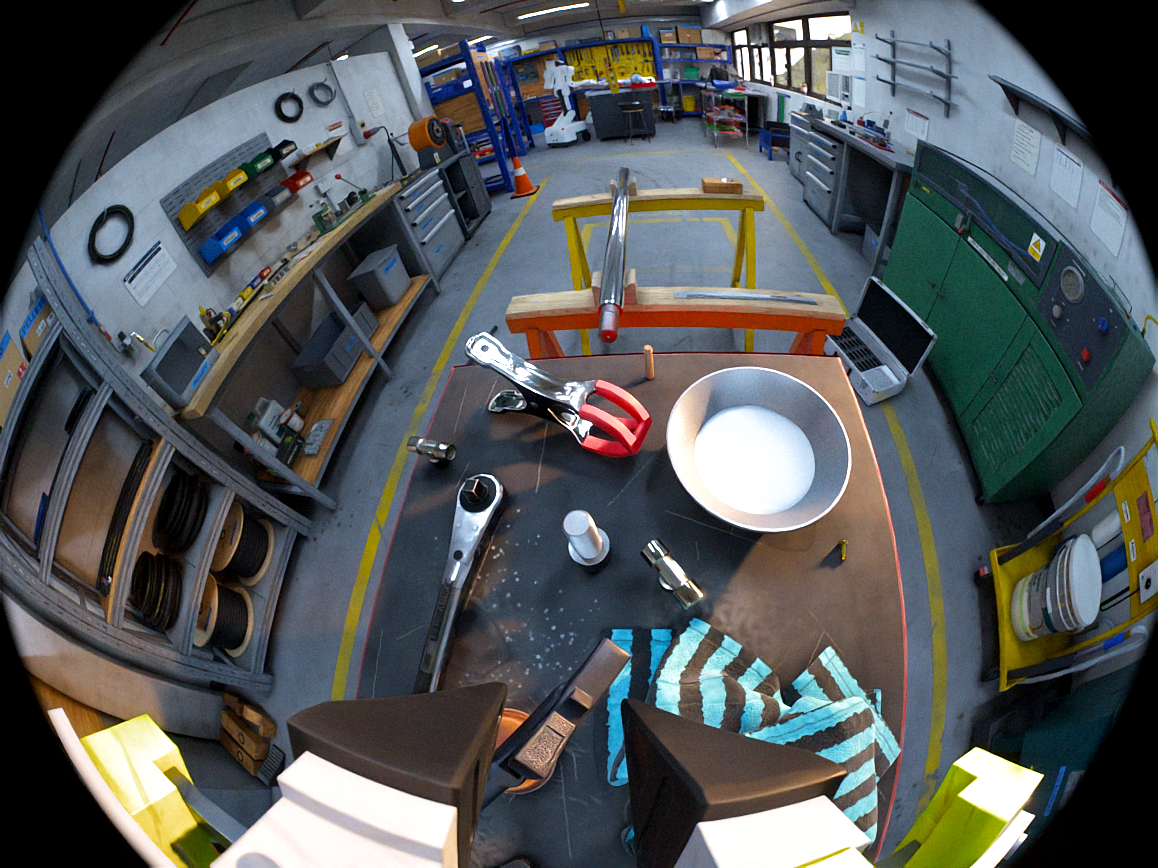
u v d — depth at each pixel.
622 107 3.696
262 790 0.721
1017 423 0.688
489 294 2.279
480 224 3.117
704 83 4.547
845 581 0.226
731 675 0.210
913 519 1.034
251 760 0.789
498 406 0.373
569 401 0.293
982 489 0.912
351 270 2.257
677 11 3.510
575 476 0.321
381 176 2.319
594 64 4.926
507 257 2.544
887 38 0.643
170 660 0.608
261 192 1.276
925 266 1.135
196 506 0.938
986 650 0.656
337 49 2.015
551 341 0.971
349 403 1.662
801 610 0.225
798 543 0.252
